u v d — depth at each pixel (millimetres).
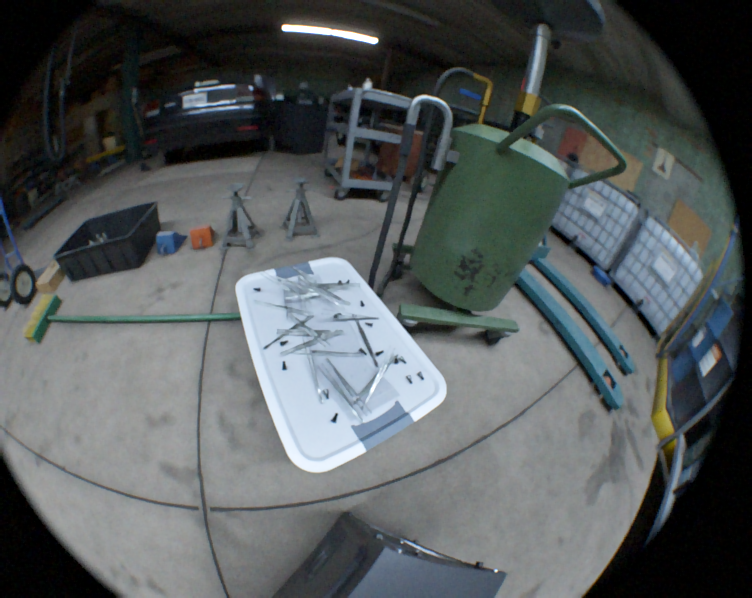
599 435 466
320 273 595
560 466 413
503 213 462
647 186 1222
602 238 1749
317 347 433
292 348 402
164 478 305
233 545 239
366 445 295
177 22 1468
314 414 328
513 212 449
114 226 886
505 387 668
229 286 843
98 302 610
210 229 1004
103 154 2744
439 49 3476
